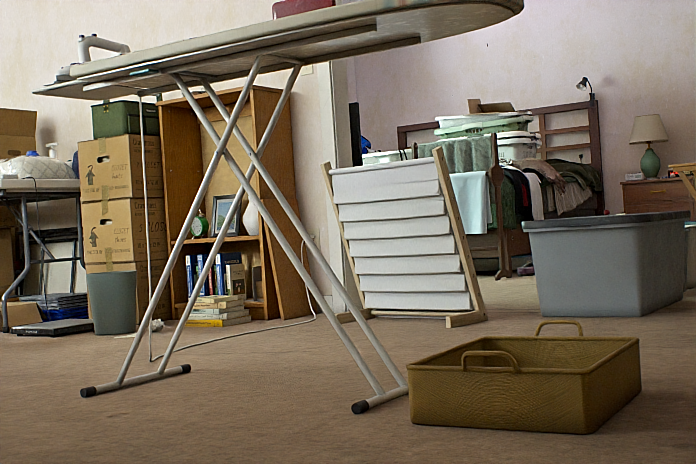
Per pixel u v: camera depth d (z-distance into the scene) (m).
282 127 4.275
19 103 5.476
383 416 1.896
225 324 3.955
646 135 7.208
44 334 3.993
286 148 4.293
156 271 4.392
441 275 3.560
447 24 2.002
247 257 4.511
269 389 2.310
